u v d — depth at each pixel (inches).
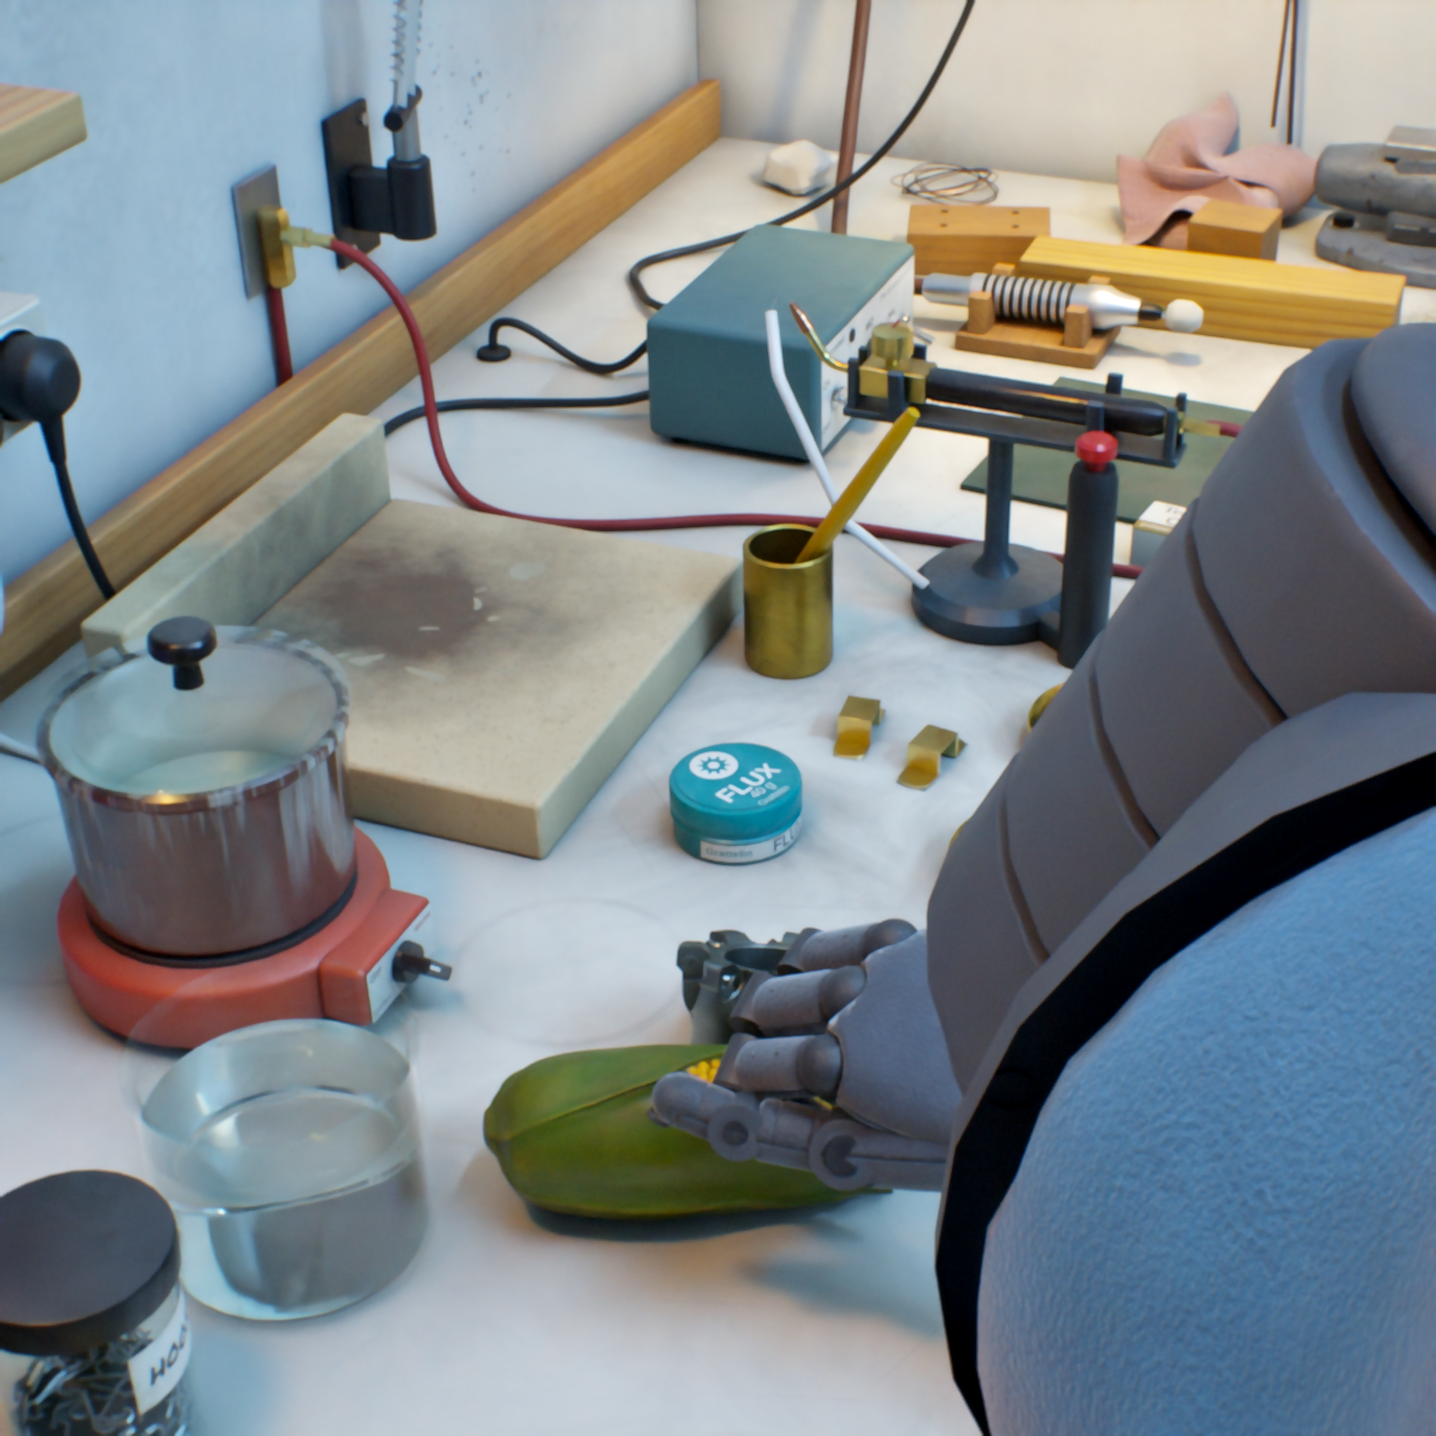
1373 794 7.78
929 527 50.28
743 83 71.24
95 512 48.04
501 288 60.47
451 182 58.96
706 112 70.42
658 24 68.39
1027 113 68.27
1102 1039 7.99
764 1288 31.90
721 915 38.92
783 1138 28.83
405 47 51.63
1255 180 63.30
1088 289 57.06
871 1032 28.39
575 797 41.02
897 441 42.27
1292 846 7.91
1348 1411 6.40
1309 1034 7.09
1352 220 62.96
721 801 39.73
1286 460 9.27
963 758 42.75
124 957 35.81
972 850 10.79
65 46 44.38
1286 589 9.02
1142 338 58.50
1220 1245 7.10
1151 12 65.41
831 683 45.00
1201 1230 7.17
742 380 52.01
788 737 43.43
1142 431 43.86
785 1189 32.29
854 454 53.30
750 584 44.42
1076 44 66.68
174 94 47.78
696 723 43.89
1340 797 7.79
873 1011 28.51
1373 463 9.31
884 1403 30.19
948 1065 28.14
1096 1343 7.53
